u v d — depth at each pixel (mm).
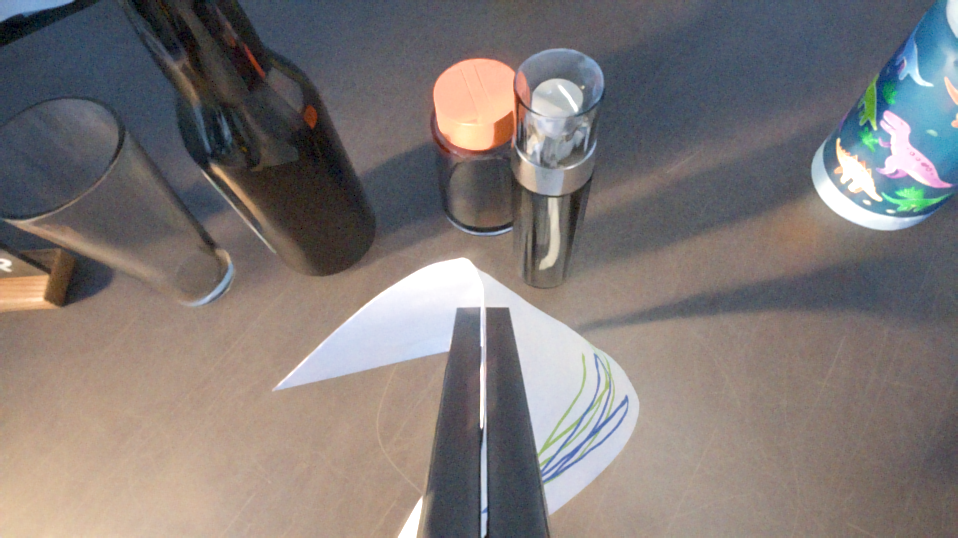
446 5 452
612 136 383
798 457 286
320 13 458
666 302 327
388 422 307
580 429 193
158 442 311
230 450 306
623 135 383
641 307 327
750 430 293
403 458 298
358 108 410
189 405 319
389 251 355
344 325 176
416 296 164
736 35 417
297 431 308
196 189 387
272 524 288
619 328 322
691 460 288
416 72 422
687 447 291
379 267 350
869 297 320
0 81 448
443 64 423
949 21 245
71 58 454
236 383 323
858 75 392
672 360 312
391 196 373
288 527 287
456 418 63
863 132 302
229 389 322
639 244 345
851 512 273
